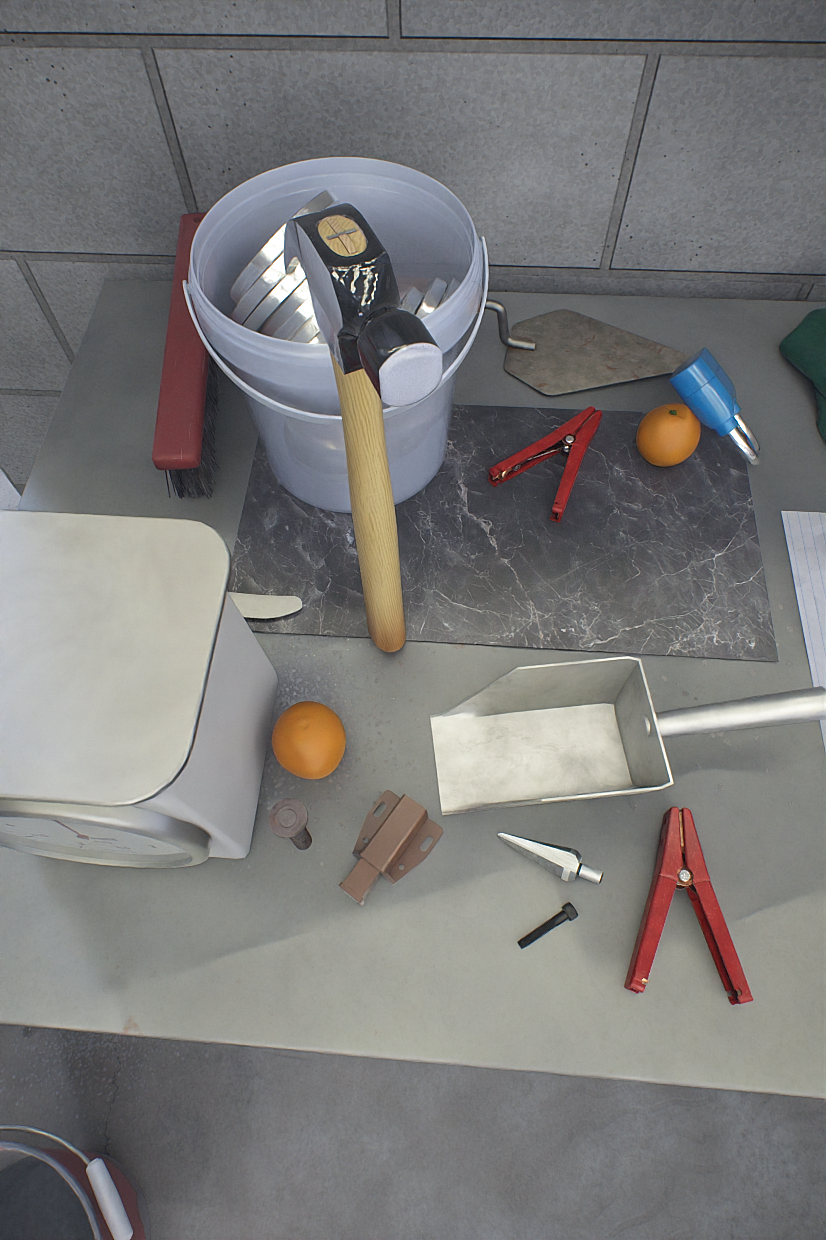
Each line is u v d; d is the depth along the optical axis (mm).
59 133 688
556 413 683
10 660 378
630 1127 1100
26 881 506
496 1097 1122
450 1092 1126
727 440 663
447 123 655
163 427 608
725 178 678
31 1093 1139
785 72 602
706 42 588
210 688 429
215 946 484
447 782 529
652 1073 446
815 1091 440
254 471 660
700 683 560
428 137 666
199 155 696
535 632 581
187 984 475
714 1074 445
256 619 592
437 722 549
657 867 492
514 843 503
